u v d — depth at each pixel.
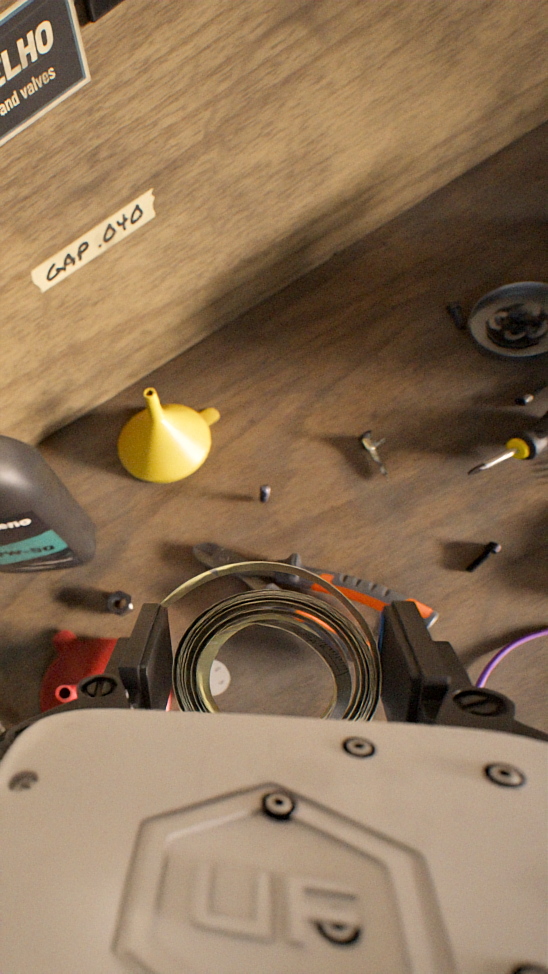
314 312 0.532
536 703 0.418
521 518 0.447
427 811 0.081
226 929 0.070
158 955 0.069
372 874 0.075
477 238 0.505
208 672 0.189
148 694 0.152
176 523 0.524
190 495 0.526
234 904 0.074
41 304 0.425
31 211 0.356
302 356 0.526
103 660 0.473
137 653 0.152
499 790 0.083
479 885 0.071
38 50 0.283
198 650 0.183
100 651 0.488
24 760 0.106
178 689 0.181
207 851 0.082
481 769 0.086
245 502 0.511
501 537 0.448
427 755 0.090
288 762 0.093
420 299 0.507
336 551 0.480
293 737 0.098
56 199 0.357
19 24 0.270
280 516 0.499
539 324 0.463
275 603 0.179
